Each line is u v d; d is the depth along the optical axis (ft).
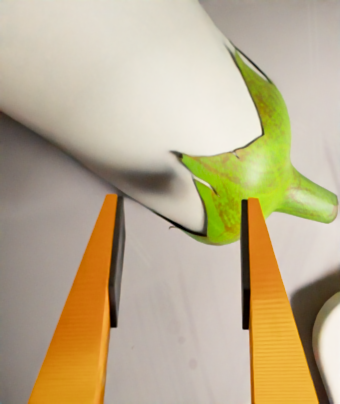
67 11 0.870
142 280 1.141
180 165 0.961
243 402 1.186
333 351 1.150
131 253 1.133
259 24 1.121
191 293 1.154
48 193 1.105
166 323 1.154
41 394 0.738
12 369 1.128
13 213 1.101
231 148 0.970
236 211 0.993
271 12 1.122
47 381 0.747
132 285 1.139
